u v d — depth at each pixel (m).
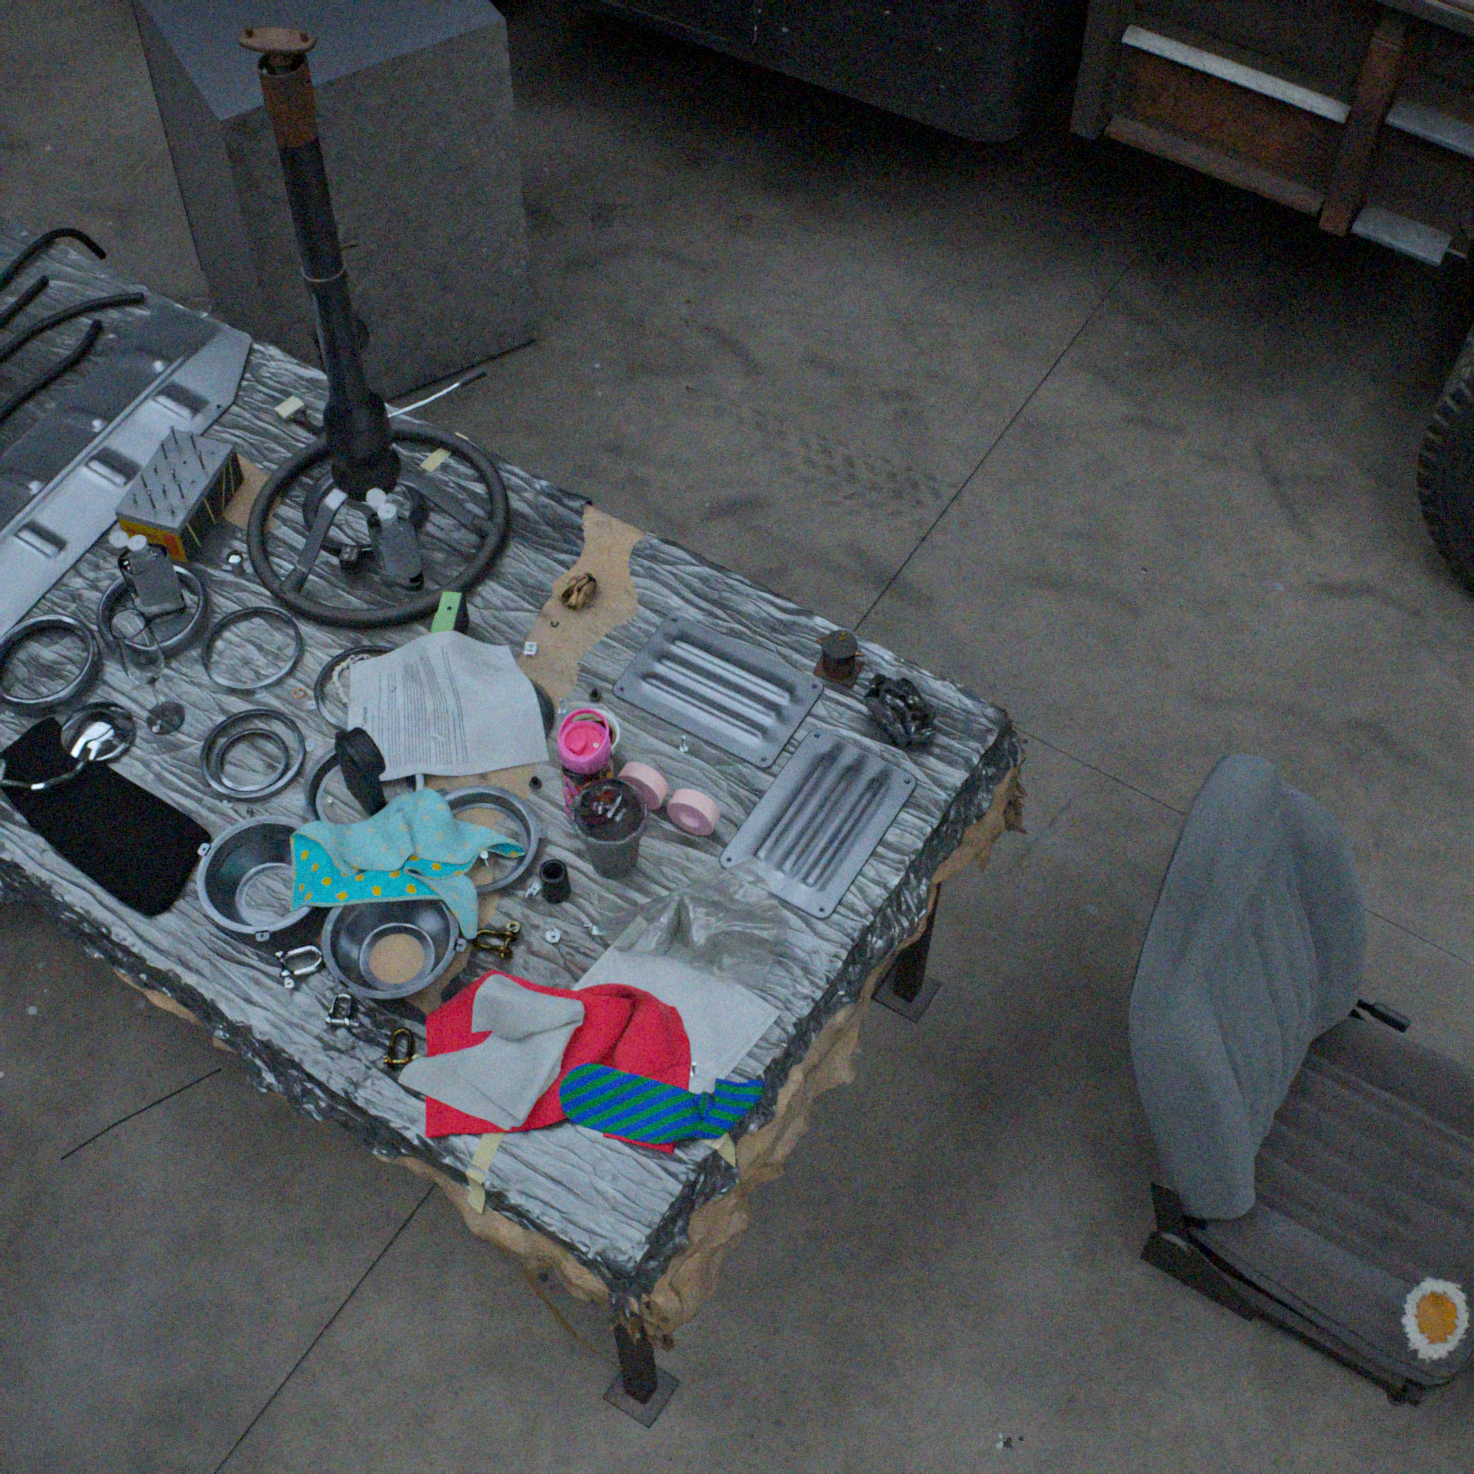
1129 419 4.062
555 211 4.464
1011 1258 3.005
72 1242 3.017
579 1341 2.751
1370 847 3.441
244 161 3.412
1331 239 4.420
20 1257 3.000
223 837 2.448
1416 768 3.541
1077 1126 3.135
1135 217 4.452
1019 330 4.221
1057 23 3.626
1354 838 3.452
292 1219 3.046
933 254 4.369
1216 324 4.239
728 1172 2.295
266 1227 3.037
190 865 2.484
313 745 2.602
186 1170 3.093
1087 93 3.683
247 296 3.832
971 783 2.590
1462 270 4.365
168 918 2.448
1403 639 3.719
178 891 2.465
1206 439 4.030
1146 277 4.329
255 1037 2.359
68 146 4.662
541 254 4.374
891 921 2.485
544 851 2.505
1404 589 3.793
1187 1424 2.843
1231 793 2.395
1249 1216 2.790
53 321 3.091
